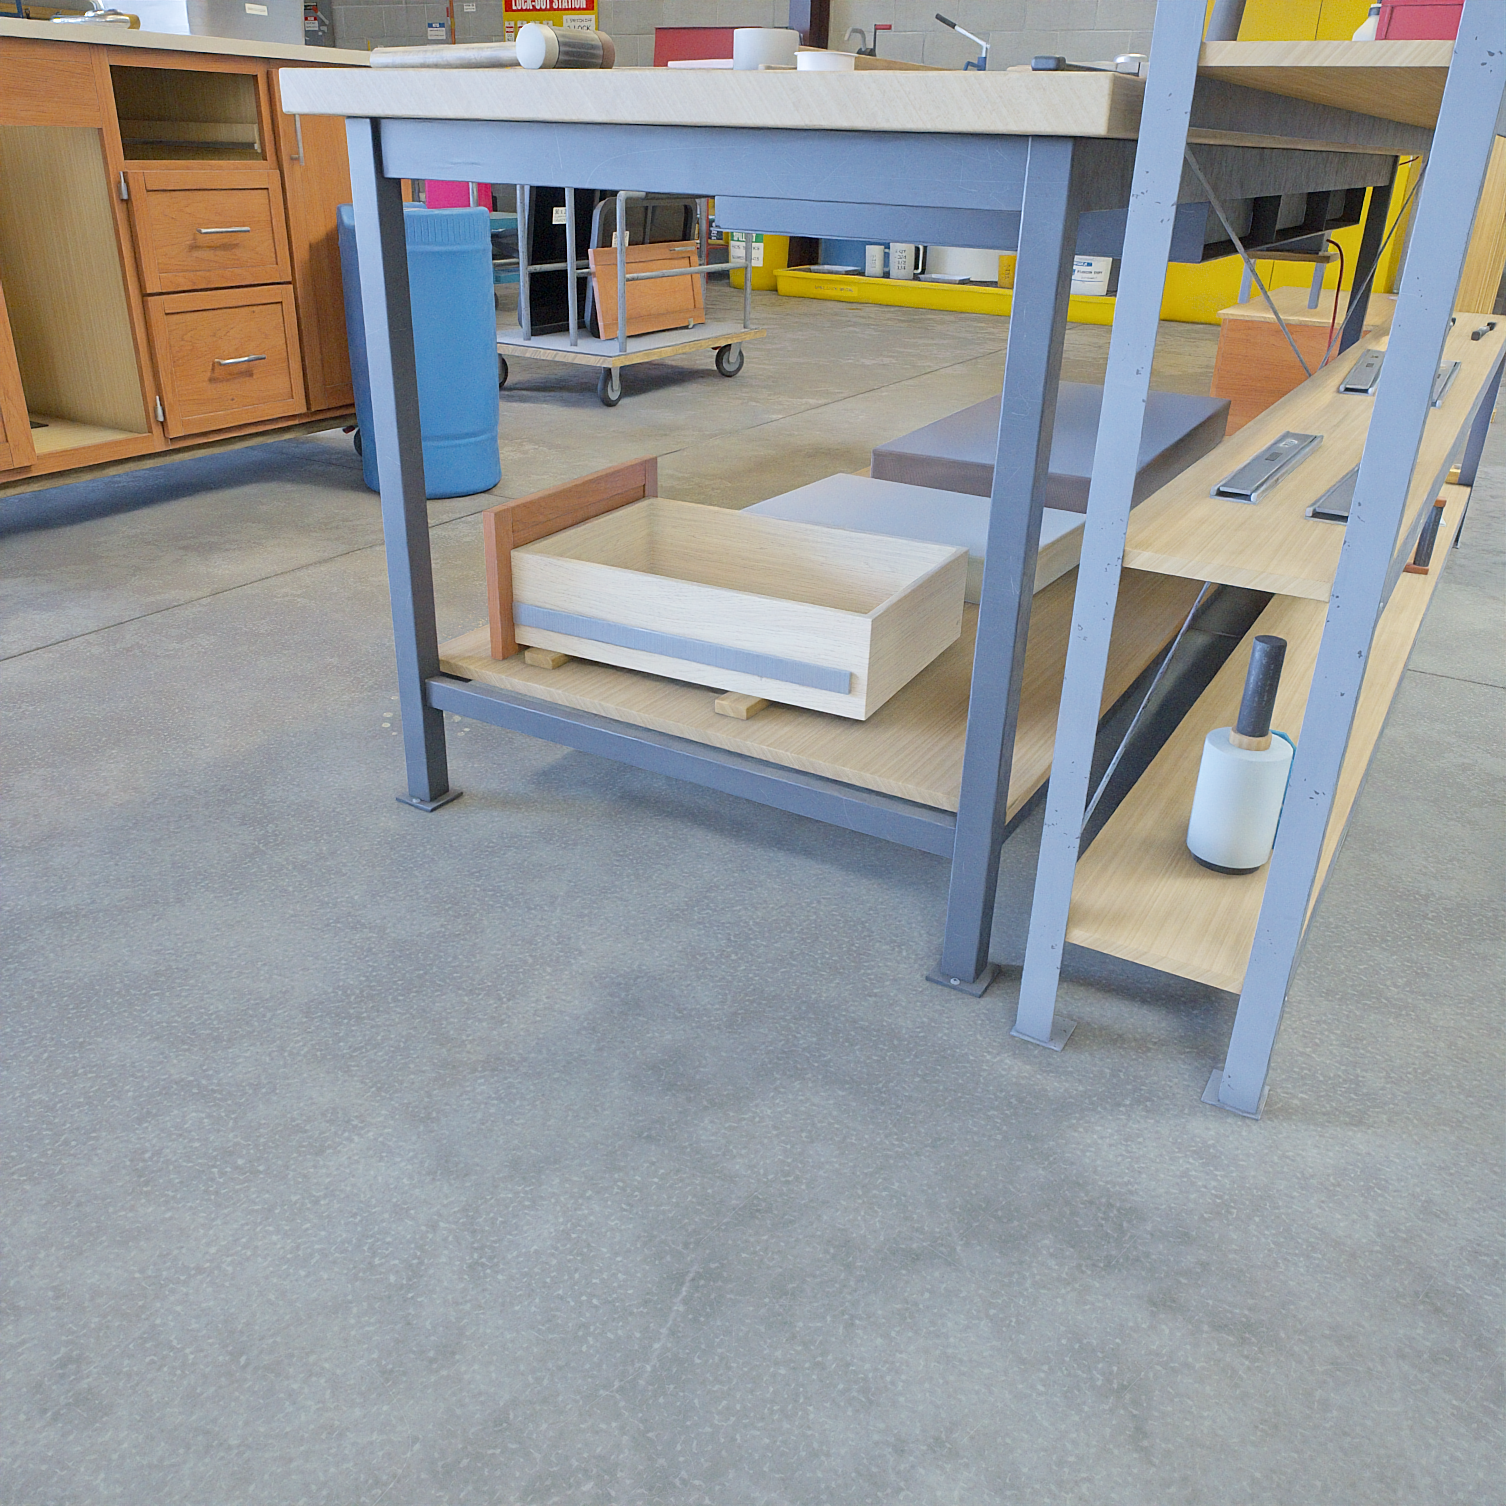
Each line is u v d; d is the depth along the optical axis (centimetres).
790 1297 103.5
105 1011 134.1
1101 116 100.3
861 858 167.3
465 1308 101.6
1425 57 89.3
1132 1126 122.8
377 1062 128.0
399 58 145.1
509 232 675.4
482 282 310.6
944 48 764.0
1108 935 126.7
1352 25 622.3
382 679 216.9
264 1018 133.8
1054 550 204.0
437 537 293.4
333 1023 133.4
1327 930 155.0
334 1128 119.4
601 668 169.9
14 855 161.8
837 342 598.3
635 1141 119.0
